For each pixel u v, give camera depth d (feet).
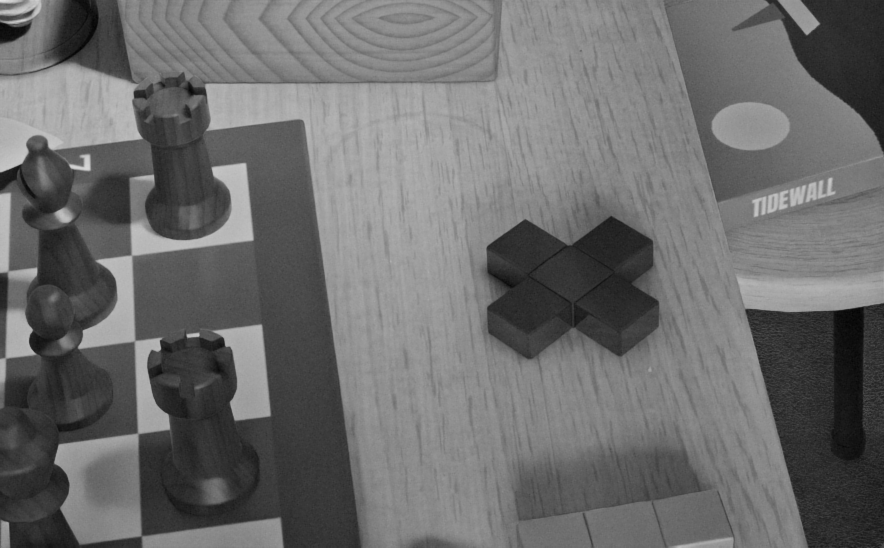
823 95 3.893
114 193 2.358
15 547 1.845
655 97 2.499
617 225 2.278
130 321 2.206
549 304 2.194
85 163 2.400
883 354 5.611
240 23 2.500
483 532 2.026
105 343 2.184
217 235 2.297
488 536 2.023
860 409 5.214
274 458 2.053
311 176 2.368
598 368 2.178
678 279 2.268
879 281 3.647
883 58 3.964
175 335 1.949
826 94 3.895
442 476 2.082
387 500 2.063
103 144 2.423
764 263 3.679
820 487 5.285
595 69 2.544
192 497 1.993
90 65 2.606
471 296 2.267
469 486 2.070
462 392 2.164
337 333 2.237
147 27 2.512
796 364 5.602
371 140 2.469
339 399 2.109
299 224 2.303
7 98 2.567
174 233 2.287
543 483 2.068
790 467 5.339
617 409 2.134
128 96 2.556
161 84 2.248
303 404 2.104
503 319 2.185
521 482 2.070
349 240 2.344
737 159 3.774
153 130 2.204
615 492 2.054
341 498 2.011
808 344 5.654
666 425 2.115
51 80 2.588
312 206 2.325
